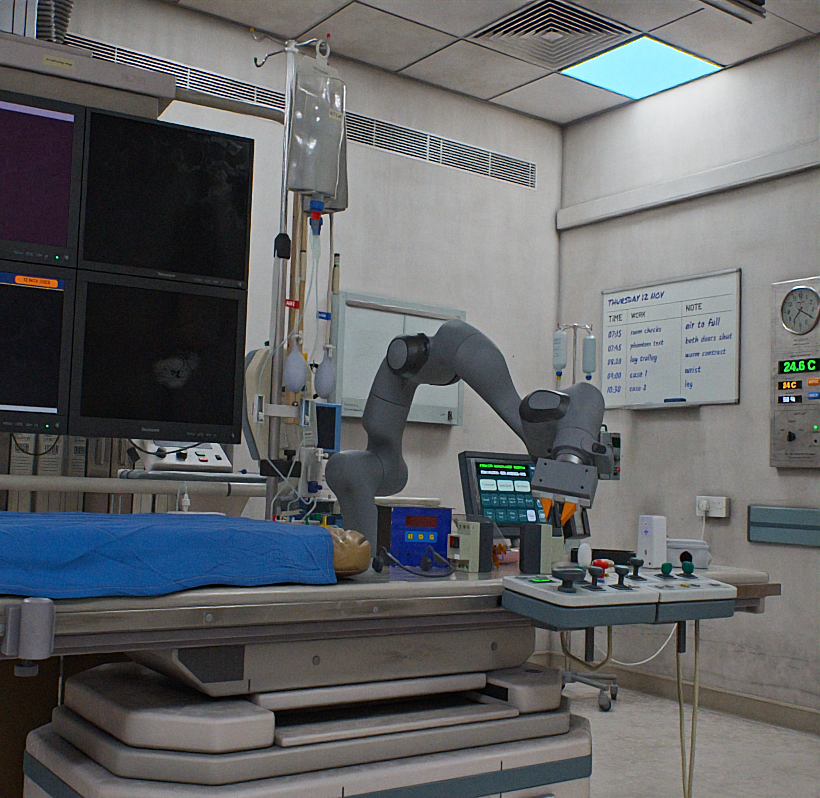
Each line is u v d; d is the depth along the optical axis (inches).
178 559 60.76
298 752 63.40
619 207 220.63
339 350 197.97
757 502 190.32
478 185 224.01
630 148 221.83
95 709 66.59
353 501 102.66
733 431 195.64
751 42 190.97
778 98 192.60
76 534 57.93
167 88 105.16
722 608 77.24
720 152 202.52
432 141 217.08
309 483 90.14
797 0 173.96
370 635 70.05
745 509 192.31
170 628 60.02
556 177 237.63
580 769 74.86
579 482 84.39
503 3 179.35
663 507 207.95
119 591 57.99
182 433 103.65
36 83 99.83
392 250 210.18
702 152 206.10
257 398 86.81
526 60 202.82
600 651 218.97
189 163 105.39
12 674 77.52
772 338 187.95
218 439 105.33
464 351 95.19
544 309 233.93
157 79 104.73
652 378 212.00
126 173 102.39
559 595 68.27
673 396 207.28
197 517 76.72
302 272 88.64
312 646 69.04
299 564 65.54
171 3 184.00
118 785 59.86
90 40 175.53
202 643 62.84
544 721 75.14
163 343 103.31
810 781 149.91
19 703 77.73
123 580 58.53
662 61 200.55
